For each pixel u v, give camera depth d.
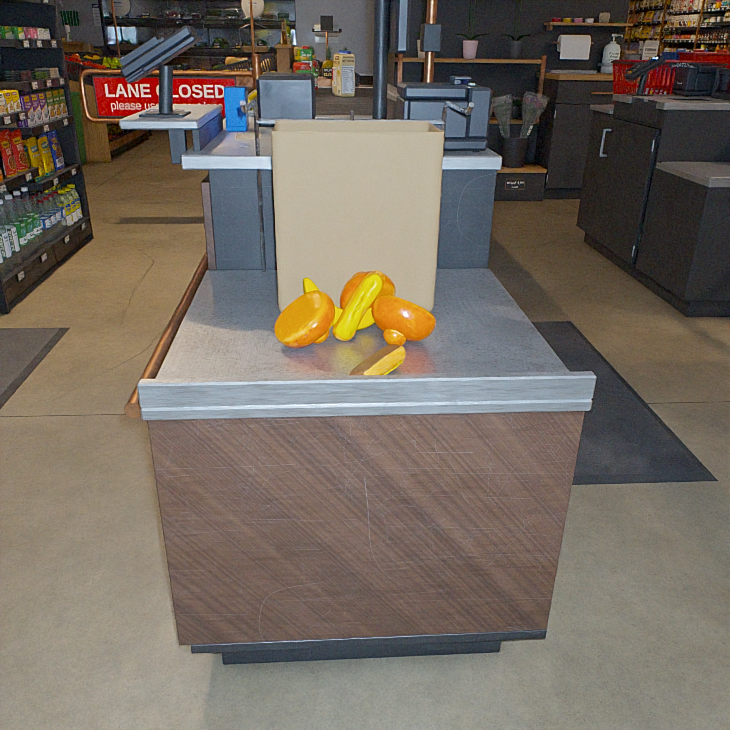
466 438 1.050
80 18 9.612
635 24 13.576
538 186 5.220
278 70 6.098
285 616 1.182
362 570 1.149
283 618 1.183
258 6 7.614
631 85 3.625
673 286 3.042
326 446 1.039
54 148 3.602
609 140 3.633
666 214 3.093
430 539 1.130
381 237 1.282
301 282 1.308
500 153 5.224
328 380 0.983
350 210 1.254
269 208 1.532
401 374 1.095
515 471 1.083
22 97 3.196
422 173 1.235
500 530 1.132
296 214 1.251
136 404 1.054
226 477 1.051
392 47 1.648
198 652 1.204
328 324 1.144
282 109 1.944
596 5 5.217
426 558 1.147
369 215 1.261
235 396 0.981
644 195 3.260
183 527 1.086
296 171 1.219
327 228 1.266
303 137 1.195
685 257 2.939
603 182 3.718
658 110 3.149
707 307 3.014
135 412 1.059
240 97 1.821
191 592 1.145
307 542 1.116
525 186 5.214
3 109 2.987
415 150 1.217
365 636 1.215
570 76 4.884
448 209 1.560
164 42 1.471
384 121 1.368
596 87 4.935
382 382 0.987
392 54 10.083
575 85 4.919
